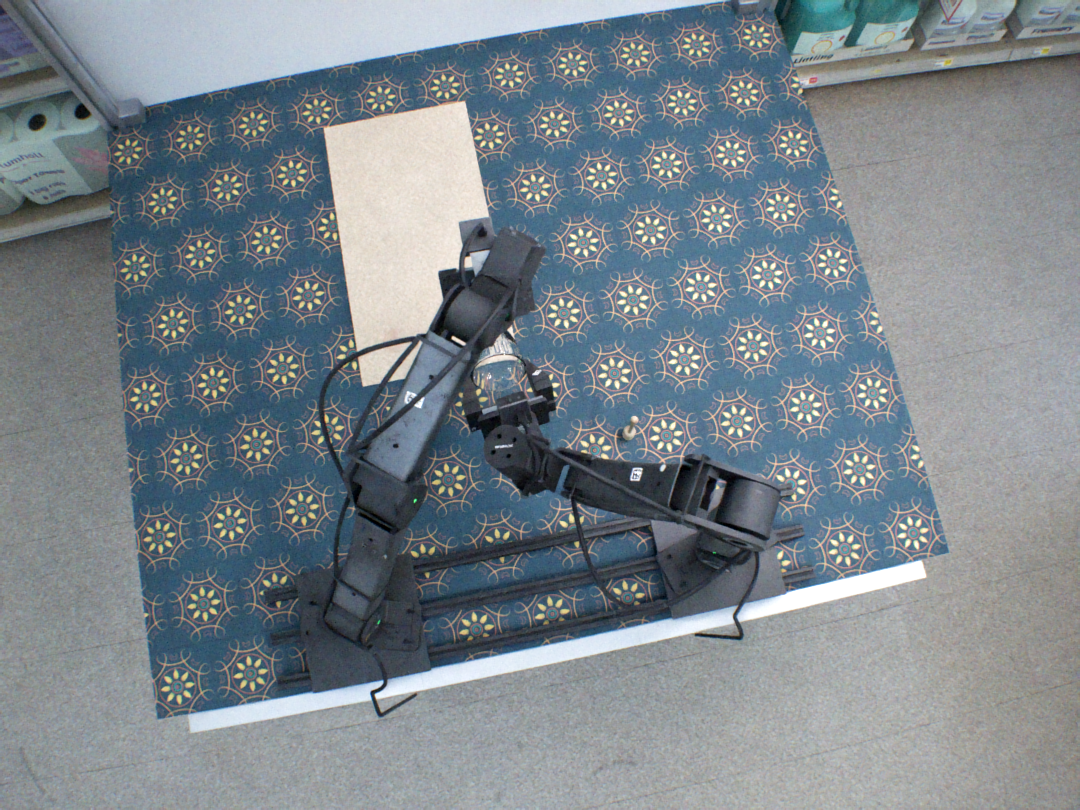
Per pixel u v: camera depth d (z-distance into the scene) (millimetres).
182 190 1553
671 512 950
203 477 1425
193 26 1423
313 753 2040
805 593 1386
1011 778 2025
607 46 1629
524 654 1362
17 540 2159
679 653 2102
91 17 1341
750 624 2119
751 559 1370
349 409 1454
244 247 1525
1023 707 2067
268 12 1435
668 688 2082
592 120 1589
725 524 994
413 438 986
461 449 1438
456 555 1376
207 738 2046
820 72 2330
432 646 1361
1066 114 2481
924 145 2446
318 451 1436
